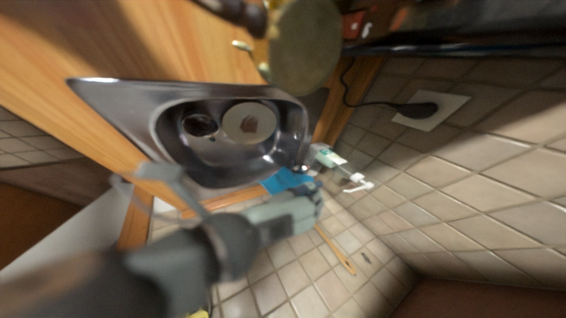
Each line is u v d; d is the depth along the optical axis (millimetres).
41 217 869
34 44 132
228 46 192
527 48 94
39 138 705
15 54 132
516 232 224
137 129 223
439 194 291
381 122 335
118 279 56
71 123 186
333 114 408
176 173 100
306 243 442
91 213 874
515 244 229
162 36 161
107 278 55
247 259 88
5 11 116
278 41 111
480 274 283
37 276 51
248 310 312
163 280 66
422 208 329
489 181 229
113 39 148
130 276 60
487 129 212
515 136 194
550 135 174
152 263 64
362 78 317
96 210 894
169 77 191
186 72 195
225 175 524
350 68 305
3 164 725
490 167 223
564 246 194
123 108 195
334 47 135
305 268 387
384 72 295
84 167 901
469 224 268
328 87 321
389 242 445
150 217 464
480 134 219
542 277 219
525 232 217
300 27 110
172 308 71
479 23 101
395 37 142
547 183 187
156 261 65
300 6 100
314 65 141
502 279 258
